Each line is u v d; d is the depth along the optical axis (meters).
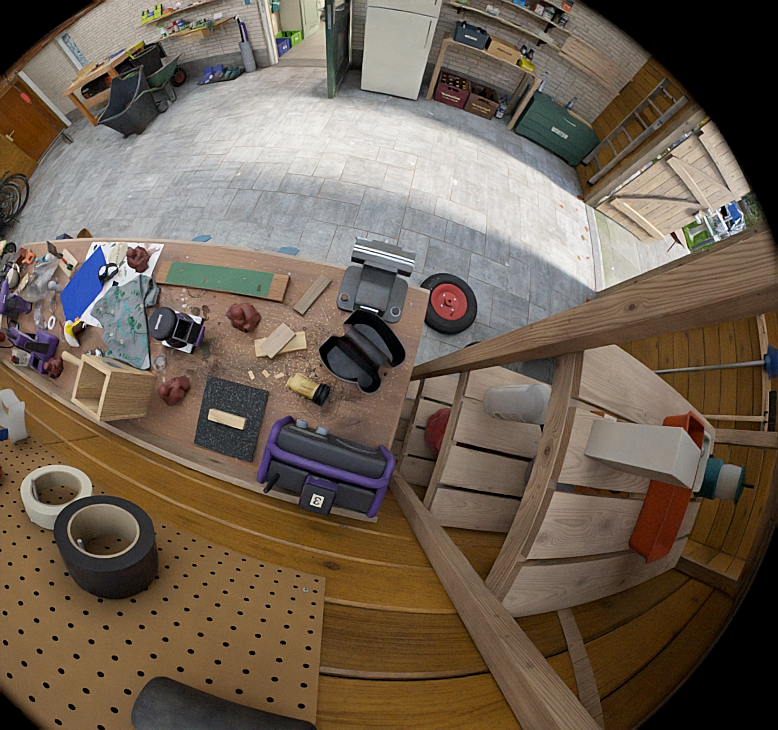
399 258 0.597
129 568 0.169
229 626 0.196
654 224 1.278
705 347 0.569
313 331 0.717
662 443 0.155
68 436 0.469
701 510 0.411
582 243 1.651
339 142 1.674
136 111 1.371
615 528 0.274
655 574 0.266
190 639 0.159
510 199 1.659
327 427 0.709
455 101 1.624
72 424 0.540
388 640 0.242
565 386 0.312
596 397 0.282
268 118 1.688
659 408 0.281
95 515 0.214
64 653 0.063
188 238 1.647
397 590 0.359
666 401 0.281
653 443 0.168
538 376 1.603
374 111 1.690
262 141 1.677
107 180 1.681
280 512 0.555
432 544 0.480
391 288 0.642
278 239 1.643
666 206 0.944
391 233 1.644
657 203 0.991
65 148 1.733
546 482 0.299
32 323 0.722
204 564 0.282
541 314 1.628
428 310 1.544
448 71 1.446
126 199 1.667
